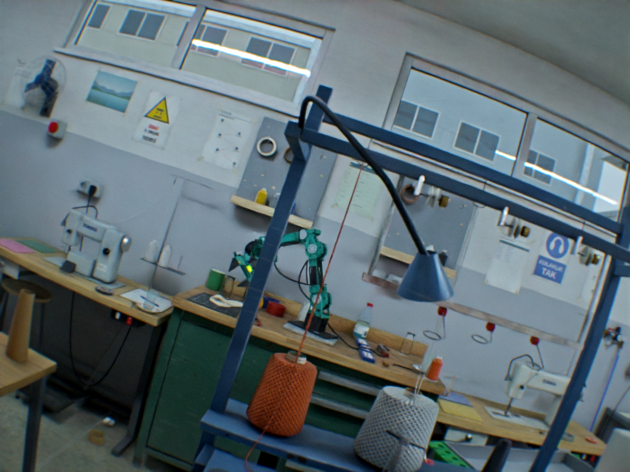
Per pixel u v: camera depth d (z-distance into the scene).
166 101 2.766
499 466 1.019
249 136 2.753
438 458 1.650
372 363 2.159
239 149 2.752
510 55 2.728
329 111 0.690
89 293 2.161
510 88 2.726
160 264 2.618
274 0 2.763
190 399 2.173
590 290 2.696
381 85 2.742
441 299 0.603
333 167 2.741
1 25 2.808
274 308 2.512
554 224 0.789
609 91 2.678
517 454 1.782
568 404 1.024
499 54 2.730
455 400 2.435
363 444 1.009
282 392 1.001
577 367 1.040
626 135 2.705
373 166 0.643
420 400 1.037
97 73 2.779
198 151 2.758
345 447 1.074
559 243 2.705
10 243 2.335
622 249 0.785
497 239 2.714
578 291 2.700
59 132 2.716
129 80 2.773
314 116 1.046
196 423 2.170
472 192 0.793
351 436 2.155
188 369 2.175
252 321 1.043
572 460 1.819
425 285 0.605
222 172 2.754
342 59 2.749
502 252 2.713
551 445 1.023
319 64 2.796
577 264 2.702
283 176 2.716
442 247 2.692
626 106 2.707
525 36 2.539
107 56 2.827
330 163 2.712
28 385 2.311
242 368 2.170
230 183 2.752
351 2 2.753
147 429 2.171
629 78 2.383
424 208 2.697
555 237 2.706
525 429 2.199
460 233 2.691
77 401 2.416
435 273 0.609
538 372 2.326
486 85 2.774
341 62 2.749
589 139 2.757
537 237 2.710
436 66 2.782
